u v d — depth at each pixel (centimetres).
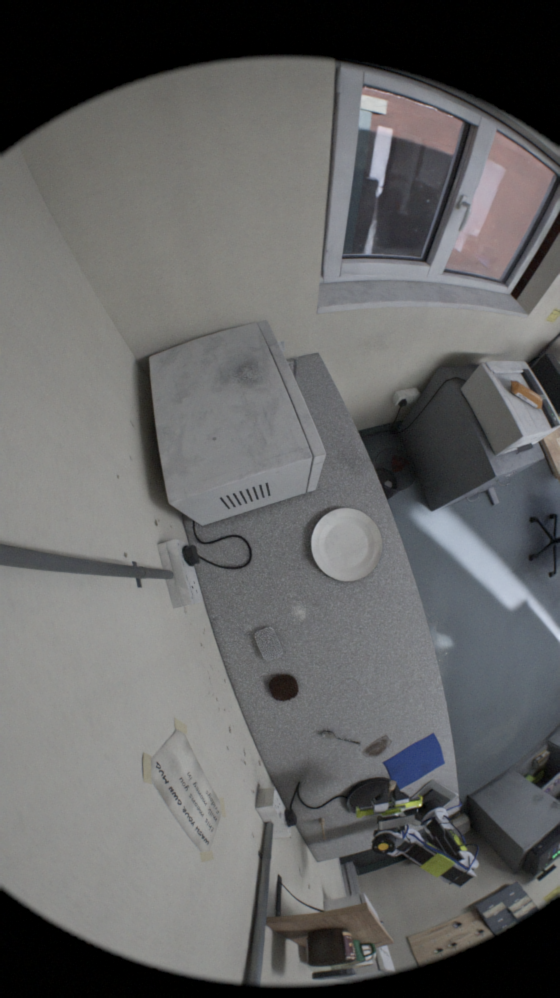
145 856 13.4
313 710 73.4
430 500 175.0
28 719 13.7
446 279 79.5
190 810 27.1
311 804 65.2
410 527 175.9
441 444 144.0
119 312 54.4
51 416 30.0
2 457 19.9
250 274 58.1
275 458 60.0
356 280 79.6
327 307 76.8
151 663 40.2
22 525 22.0
